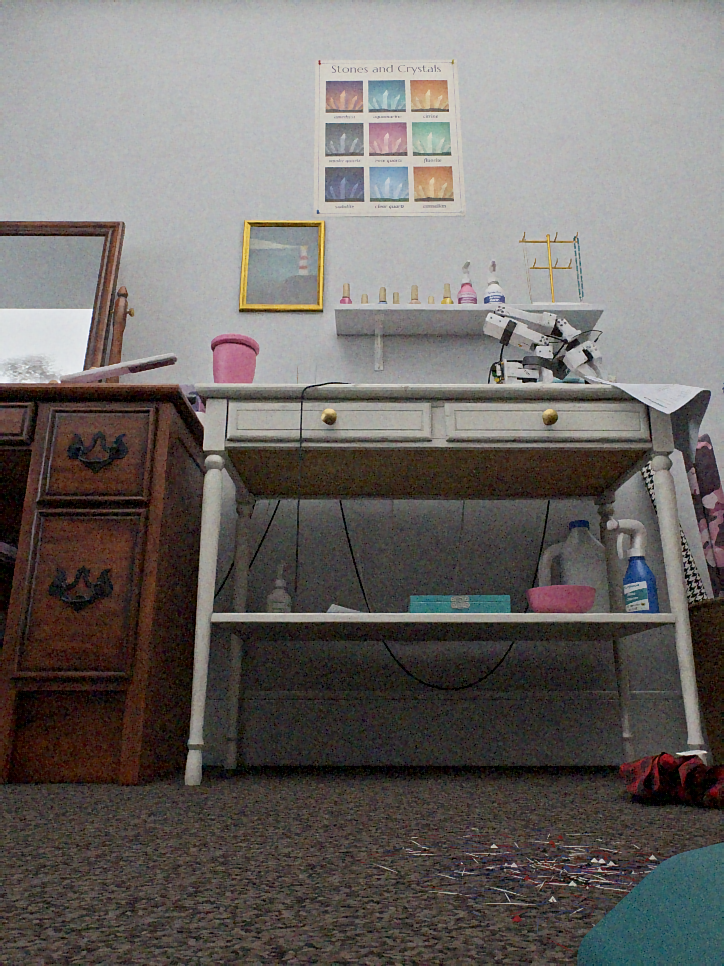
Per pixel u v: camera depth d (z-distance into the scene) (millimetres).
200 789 1224
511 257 2164
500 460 1581
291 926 456
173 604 1535
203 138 2286
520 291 2130
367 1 2459
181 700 1584
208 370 2049
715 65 2386
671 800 1079
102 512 1417
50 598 1370
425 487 1774
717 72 2377
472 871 609
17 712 1366
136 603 1367
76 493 1431
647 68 2380
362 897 525
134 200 2216
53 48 2391
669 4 2463
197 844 730
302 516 1924
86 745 1350
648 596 1422
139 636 1360
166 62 2376
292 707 1764
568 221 2203
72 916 477
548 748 1739
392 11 2447
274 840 752
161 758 1433
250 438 1470
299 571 1881
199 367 2051
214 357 1546
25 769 1337
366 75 2364
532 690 1796
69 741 1351
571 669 1812
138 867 624
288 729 1749
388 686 1797
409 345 2076
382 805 1023
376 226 2194
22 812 954
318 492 1815
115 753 1346
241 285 2114
